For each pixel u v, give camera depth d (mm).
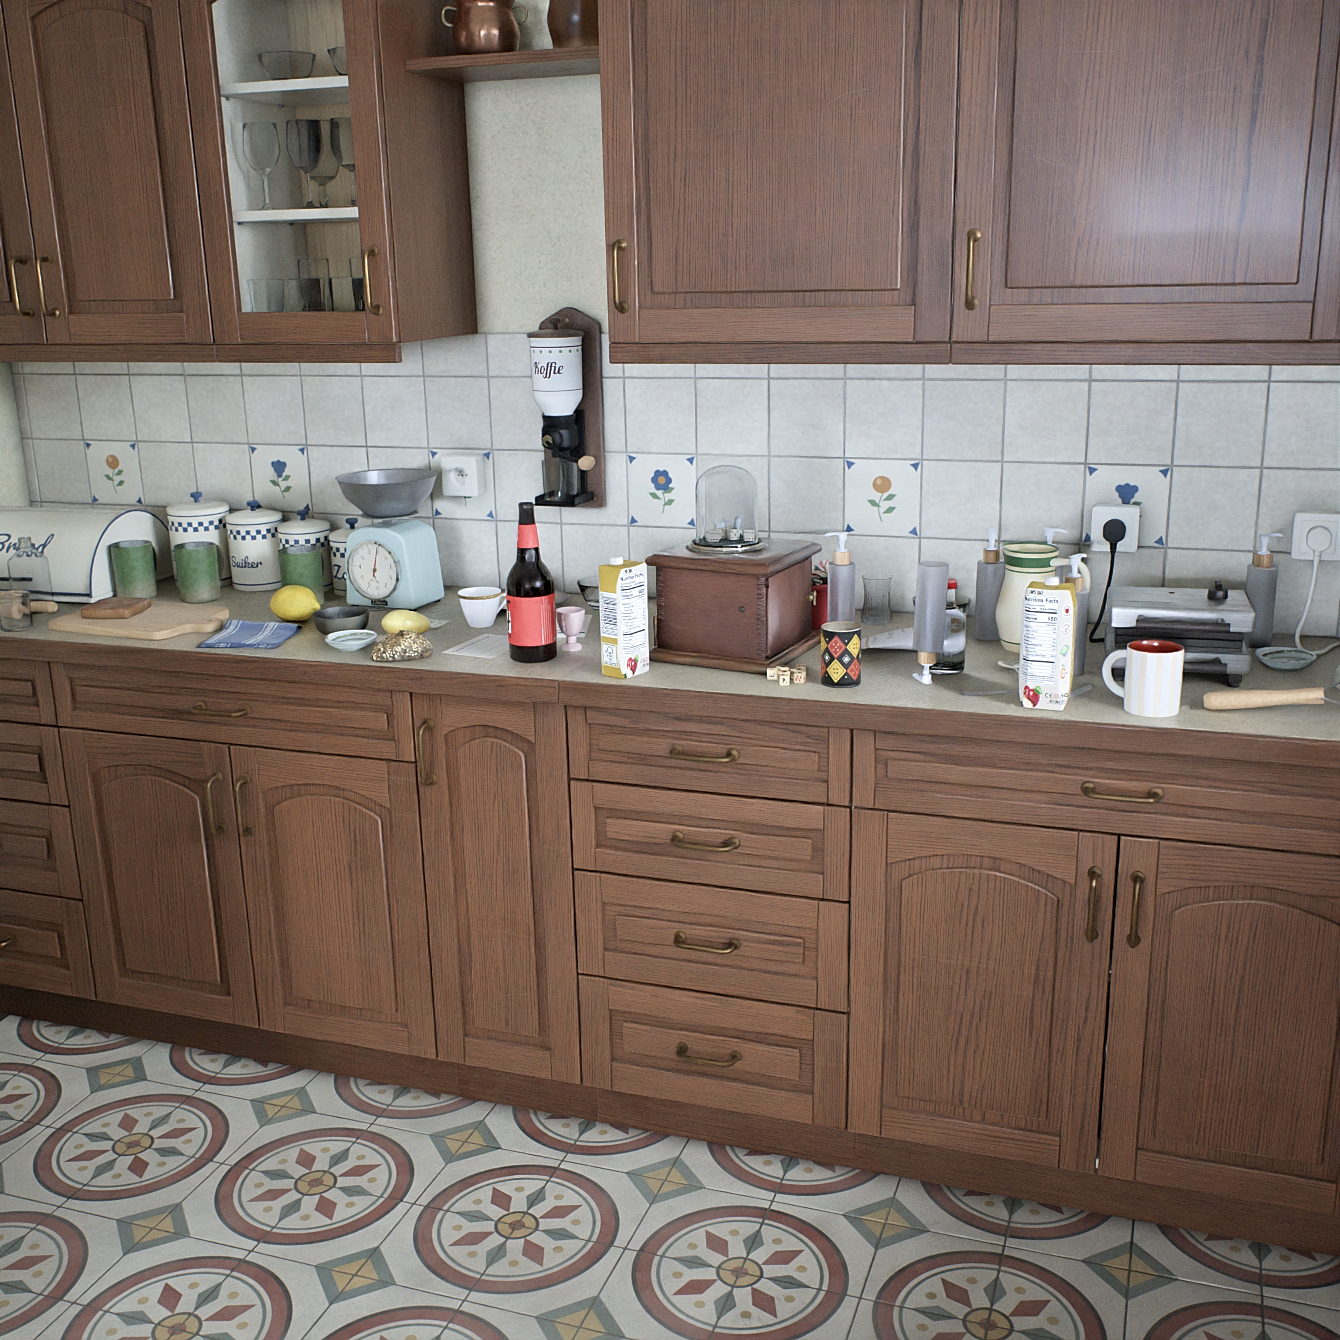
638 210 2554
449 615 3002
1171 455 2680
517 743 2630
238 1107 2948
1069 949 2389
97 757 2949
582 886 2652
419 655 2669
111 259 2923
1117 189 2286
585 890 2652
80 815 3006
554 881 2668
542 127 2909
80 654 2857
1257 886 2260
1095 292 2344
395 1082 3011
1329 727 2194
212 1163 2768
